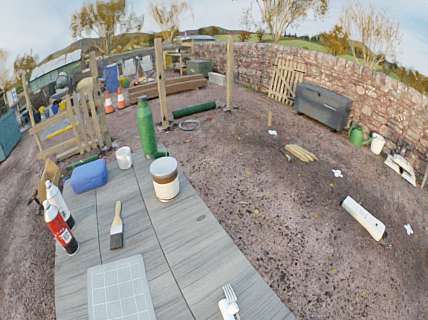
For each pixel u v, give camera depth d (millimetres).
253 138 2858
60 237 435
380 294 818
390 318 618
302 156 2343
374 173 2053
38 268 974
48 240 1243
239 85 5843
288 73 4179
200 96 4776
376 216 1457
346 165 2243
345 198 1654
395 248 1082
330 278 1080
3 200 1493
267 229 1528
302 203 1745
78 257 485
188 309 409
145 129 895
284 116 3650
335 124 2976
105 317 350
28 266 938
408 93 1794
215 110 3876
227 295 442
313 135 2973
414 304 555
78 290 391
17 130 3240
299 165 2272
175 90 4980
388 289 815
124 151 940
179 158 2435
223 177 2110
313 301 973
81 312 339
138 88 4589
